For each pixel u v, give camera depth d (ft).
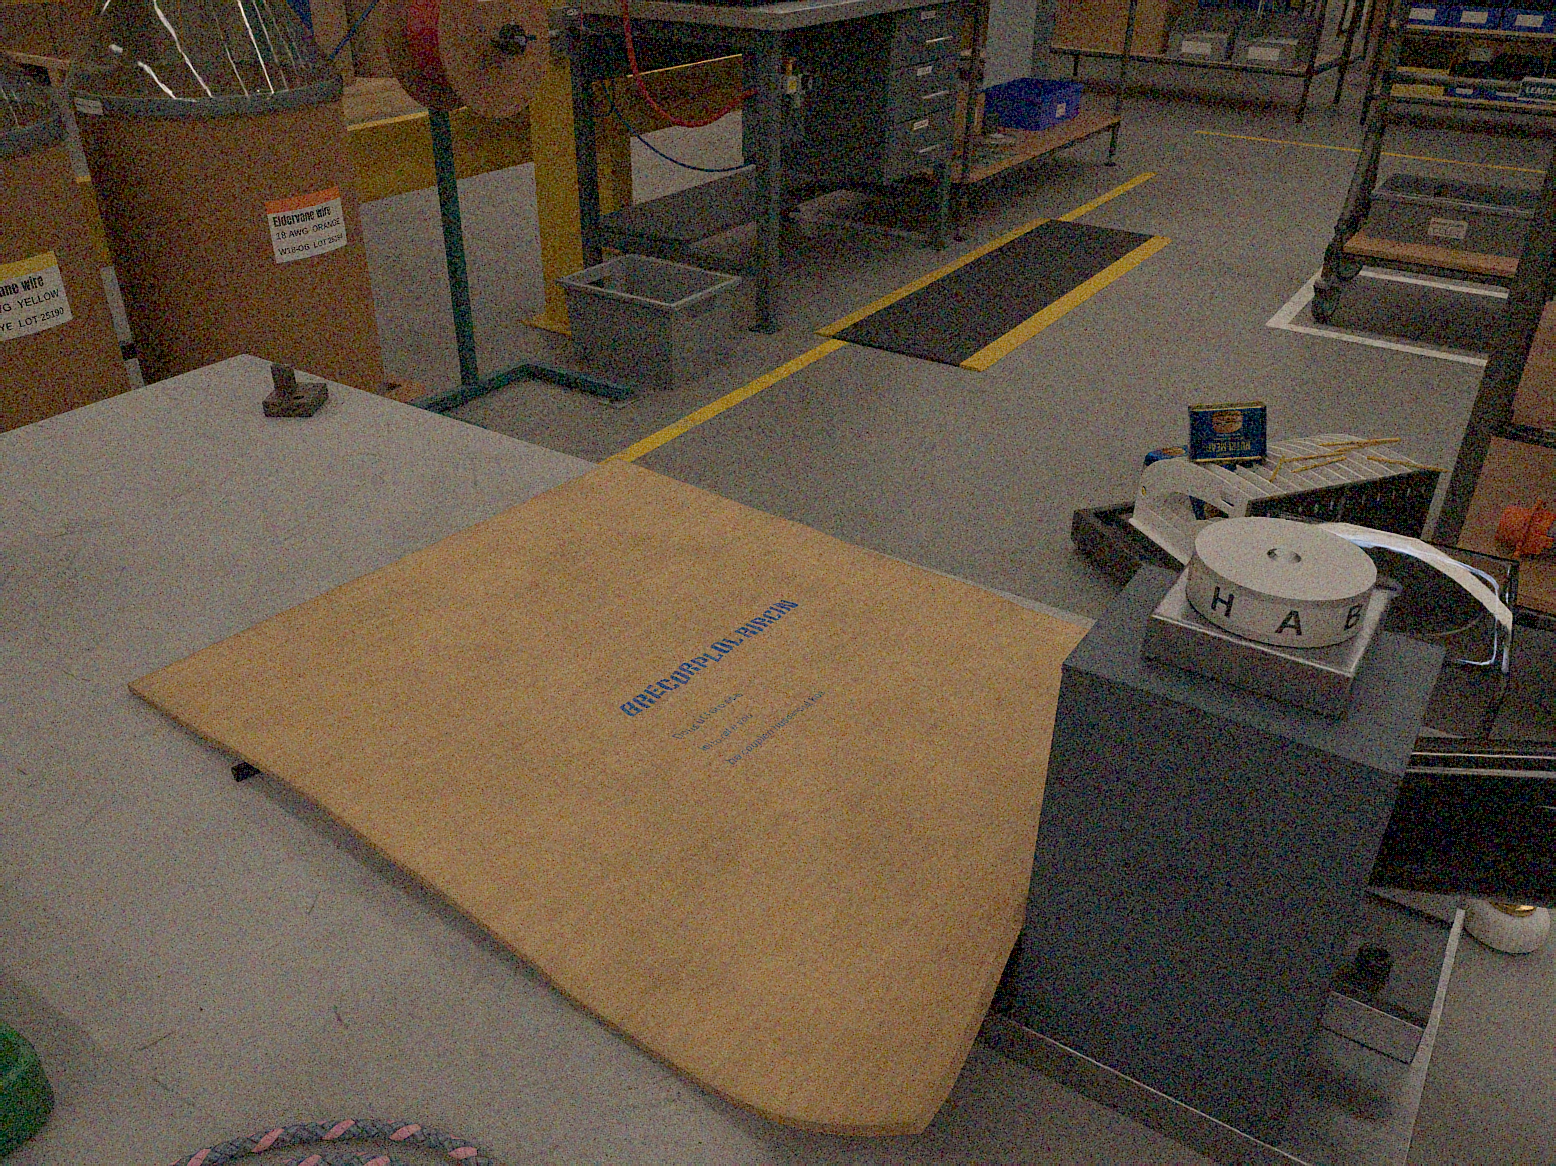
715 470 8.623
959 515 8.084
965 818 1.320
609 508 1.950
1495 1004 1.140
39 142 5.652
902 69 11.685
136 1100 1.034
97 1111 1.025
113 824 1.324
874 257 13.229
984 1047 1.091
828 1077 1.006
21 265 5.660
